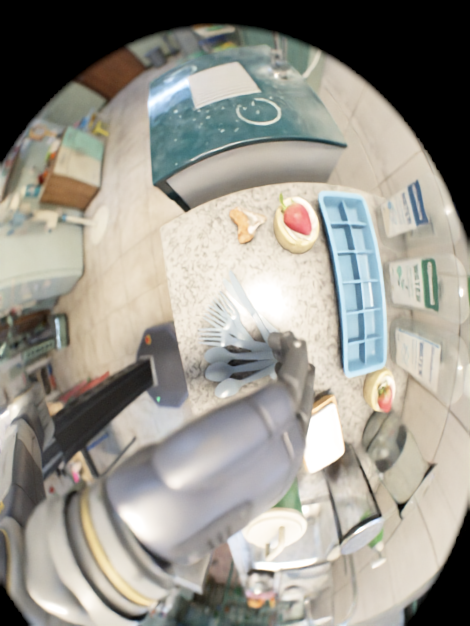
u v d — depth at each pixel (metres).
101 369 1.655
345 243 0.187
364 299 0.202
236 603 2.538
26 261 0.531
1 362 0.571
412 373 0.133
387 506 0.207
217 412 0.061
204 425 0.058
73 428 0.480
